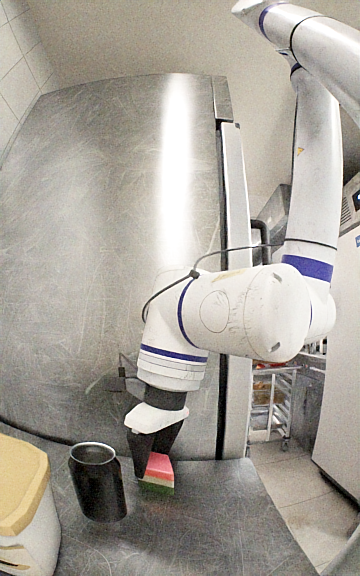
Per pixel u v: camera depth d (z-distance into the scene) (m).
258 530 0.159
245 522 0.181
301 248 0.311
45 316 0.428
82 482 0.173
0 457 0.125
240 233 0.474
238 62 0.643
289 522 0.677
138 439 0.256
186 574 0.086
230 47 0.568
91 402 0.402
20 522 0.056
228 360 0.432
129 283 0.447
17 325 0.421
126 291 0.444
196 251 0.462
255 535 0.150
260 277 0.214
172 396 0.305
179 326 0.289
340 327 1.203
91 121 0.520
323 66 0.143
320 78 0.168
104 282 0.445
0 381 0.393
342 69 0.118
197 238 0.467
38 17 0.264
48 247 0.453
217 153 0.530
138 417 0.273
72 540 0.112
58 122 0.521
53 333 0.423
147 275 0.451
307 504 0.800
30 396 0.394
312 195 0.301
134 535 0.152
